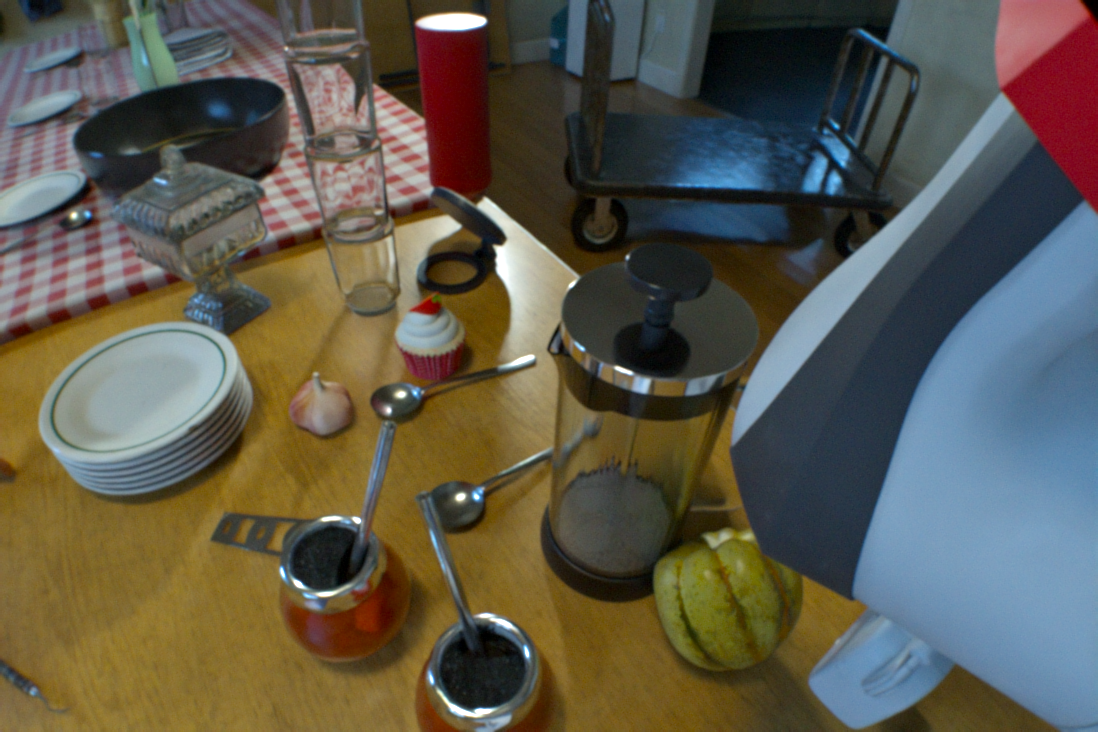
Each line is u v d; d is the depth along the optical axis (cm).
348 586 33.7
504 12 328.0
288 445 51.9
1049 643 11.2
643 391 28.1
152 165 74.7
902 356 10.6
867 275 11.8
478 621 32.6
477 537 46.2
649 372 27.6
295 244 73.9
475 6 317.1
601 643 40.9
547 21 356.3
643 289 27.8
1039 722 36.9
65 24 226.4
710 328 30.0
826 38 466.3
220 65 128.8
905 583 12.9
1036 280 8.1
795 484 13.1
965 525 11.4
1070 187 6.9
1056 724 12.9
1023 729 36.7
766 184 188.8
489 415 55.1
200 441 46.6
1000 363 9.5
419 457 51.5
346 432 53.2
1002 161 7.7
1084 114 6.1
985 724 37.0
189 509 47.0
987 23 186.5
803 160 204.6
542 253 74.2
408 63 315.5
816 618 42.4
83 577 42.4
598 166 184.4
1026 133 7.2
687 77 320.8
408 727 36.7
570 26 330.5
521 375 58.9
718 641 34.7
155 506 47.1
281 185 85.0
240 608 41.6
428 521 27.7
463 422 54.4
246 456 50.9
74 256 72.0
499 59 340.5
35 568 42.6
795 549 14.4
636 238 218.8
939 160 225.9
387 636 37.3
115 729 35.3
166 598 41.7
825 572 14.4
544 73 350.7
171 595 41.9
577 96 323.1
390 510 47.7
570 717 37.5
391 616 36.7
